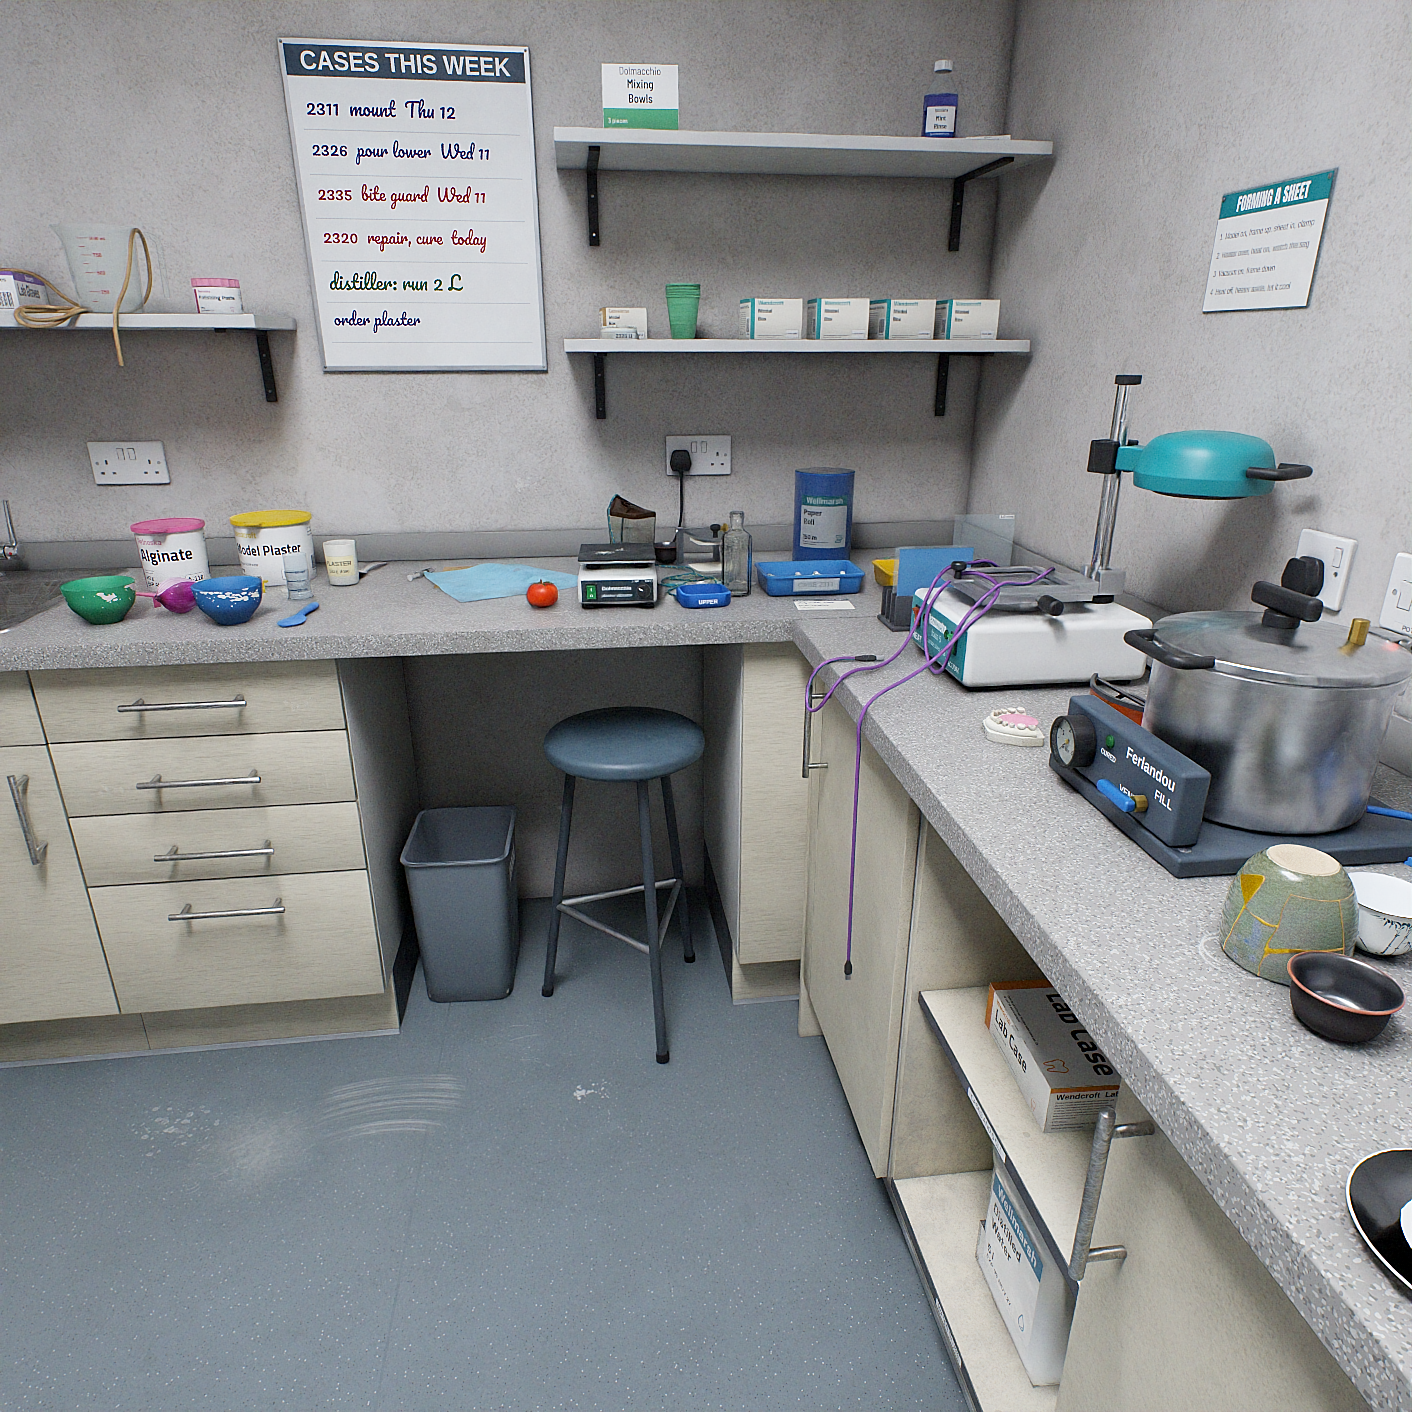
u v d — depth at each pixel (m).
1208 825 0.910
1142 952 0.753
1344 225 1.124
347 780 1.710
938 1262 1.311
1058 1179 1.018
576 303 1.988
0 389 1.905
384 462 2.051
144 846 1.704
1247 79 1.271
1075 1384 0.852
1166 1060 0.639
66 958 1.763
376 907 1.840
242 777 1.643
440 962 2.042
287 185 1.845
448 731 2.290
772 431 2.136
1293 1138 0.576
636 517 1.920
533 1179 1.646
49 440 1.950
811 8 1.854
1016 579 1.405
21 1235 1.542
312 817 1.727
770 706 1.768
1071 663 1.311
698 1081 1.866
